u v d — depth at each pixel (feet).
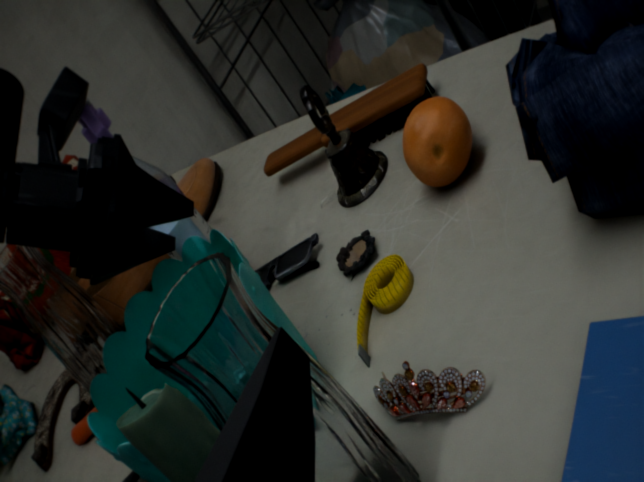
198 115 5.820
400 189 2.379
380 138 2.632
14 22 4.594
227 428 0.465
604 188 1.616
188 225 2.656
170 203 1.911
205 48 5.923
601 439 1.375
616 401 1.398
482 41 5.441
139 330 2.226
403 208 2.308
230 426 0.465
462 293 1.919
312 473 0.498
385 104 2.529
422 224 2.198
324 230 2.540
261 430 0.464
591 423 1.410
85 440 2.816
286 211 2.798
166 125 5.566
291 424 0.489
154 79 5.503
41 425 3.148
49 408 3.191
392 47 5.247
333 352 2.132
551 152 1.569
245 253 2.825
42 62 4.756
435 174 2.126
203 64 5.895
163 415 0.907
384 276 2.126
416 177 2.358
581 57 1.515
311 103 2.346
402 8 5.234
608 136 1.484
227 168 3.424
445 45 5.302
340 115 2.692
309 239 2.477
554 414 1.522
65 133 1.947
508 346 1.714
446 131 2.074
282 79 6.601
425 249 2.122
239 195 3.162
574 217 1.802
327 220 2.565
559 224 1.824
